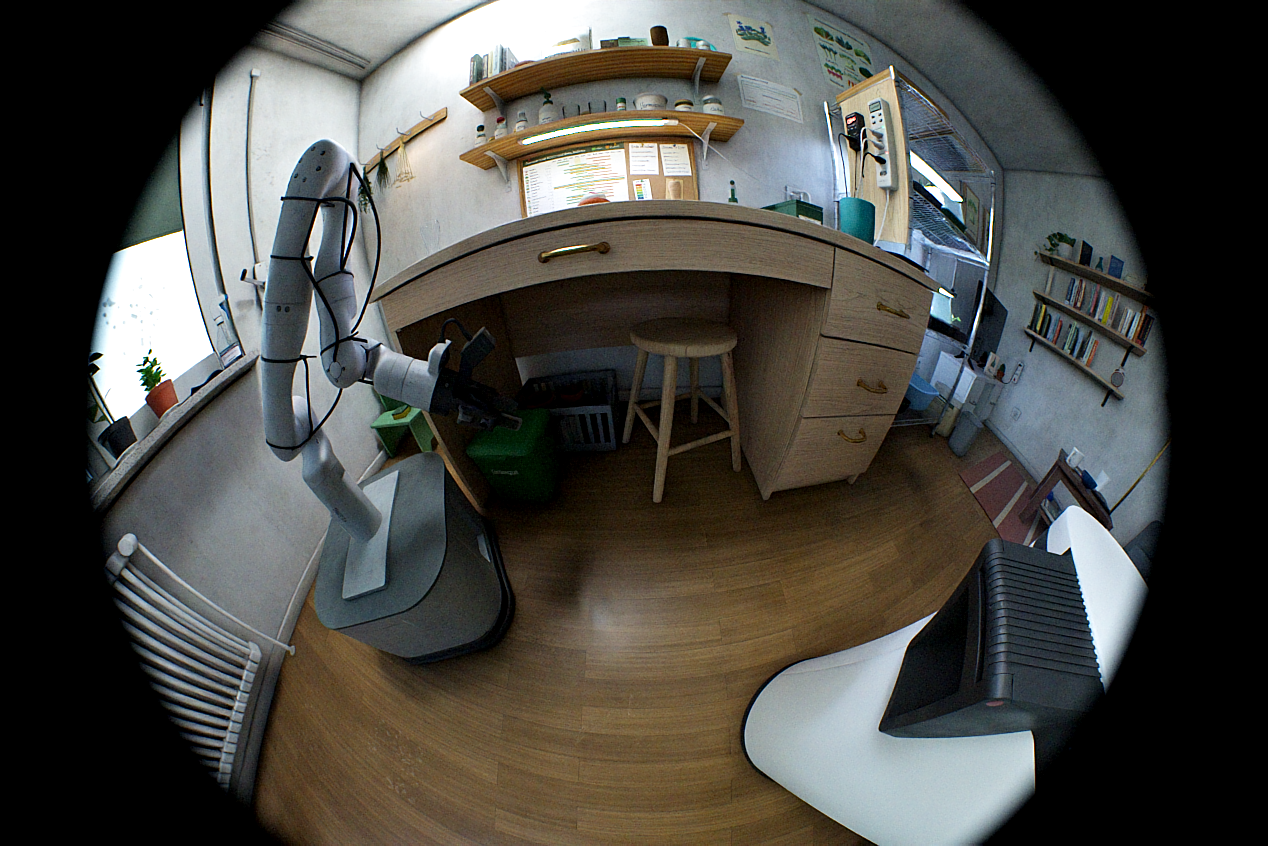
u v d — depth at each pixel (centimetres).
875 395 46.1
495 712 27.5
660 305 92.3
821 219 43.8
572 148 55.4
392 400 102.6
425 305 36.2
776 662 34.9
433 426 57.1
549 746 22.7
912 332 34.0
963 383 65.0
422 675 29.7
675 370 60.4
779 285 51.9
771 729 16.7
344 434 72.7
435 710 22.9
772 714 19.6
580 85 34.6
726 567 57.9
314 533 45.9
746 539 63.5
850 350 40.2
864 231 24.8
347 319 18.4
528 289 87.5
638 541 67.2
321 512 52.8
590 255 33.8
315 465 21.5
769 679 31.5
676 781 15.6
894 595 35.3
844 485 71.2
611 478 86.9
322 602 17.4
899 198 25.1
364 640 20.1
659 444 69.3
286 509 33.6
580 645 44.4
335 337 17.4
